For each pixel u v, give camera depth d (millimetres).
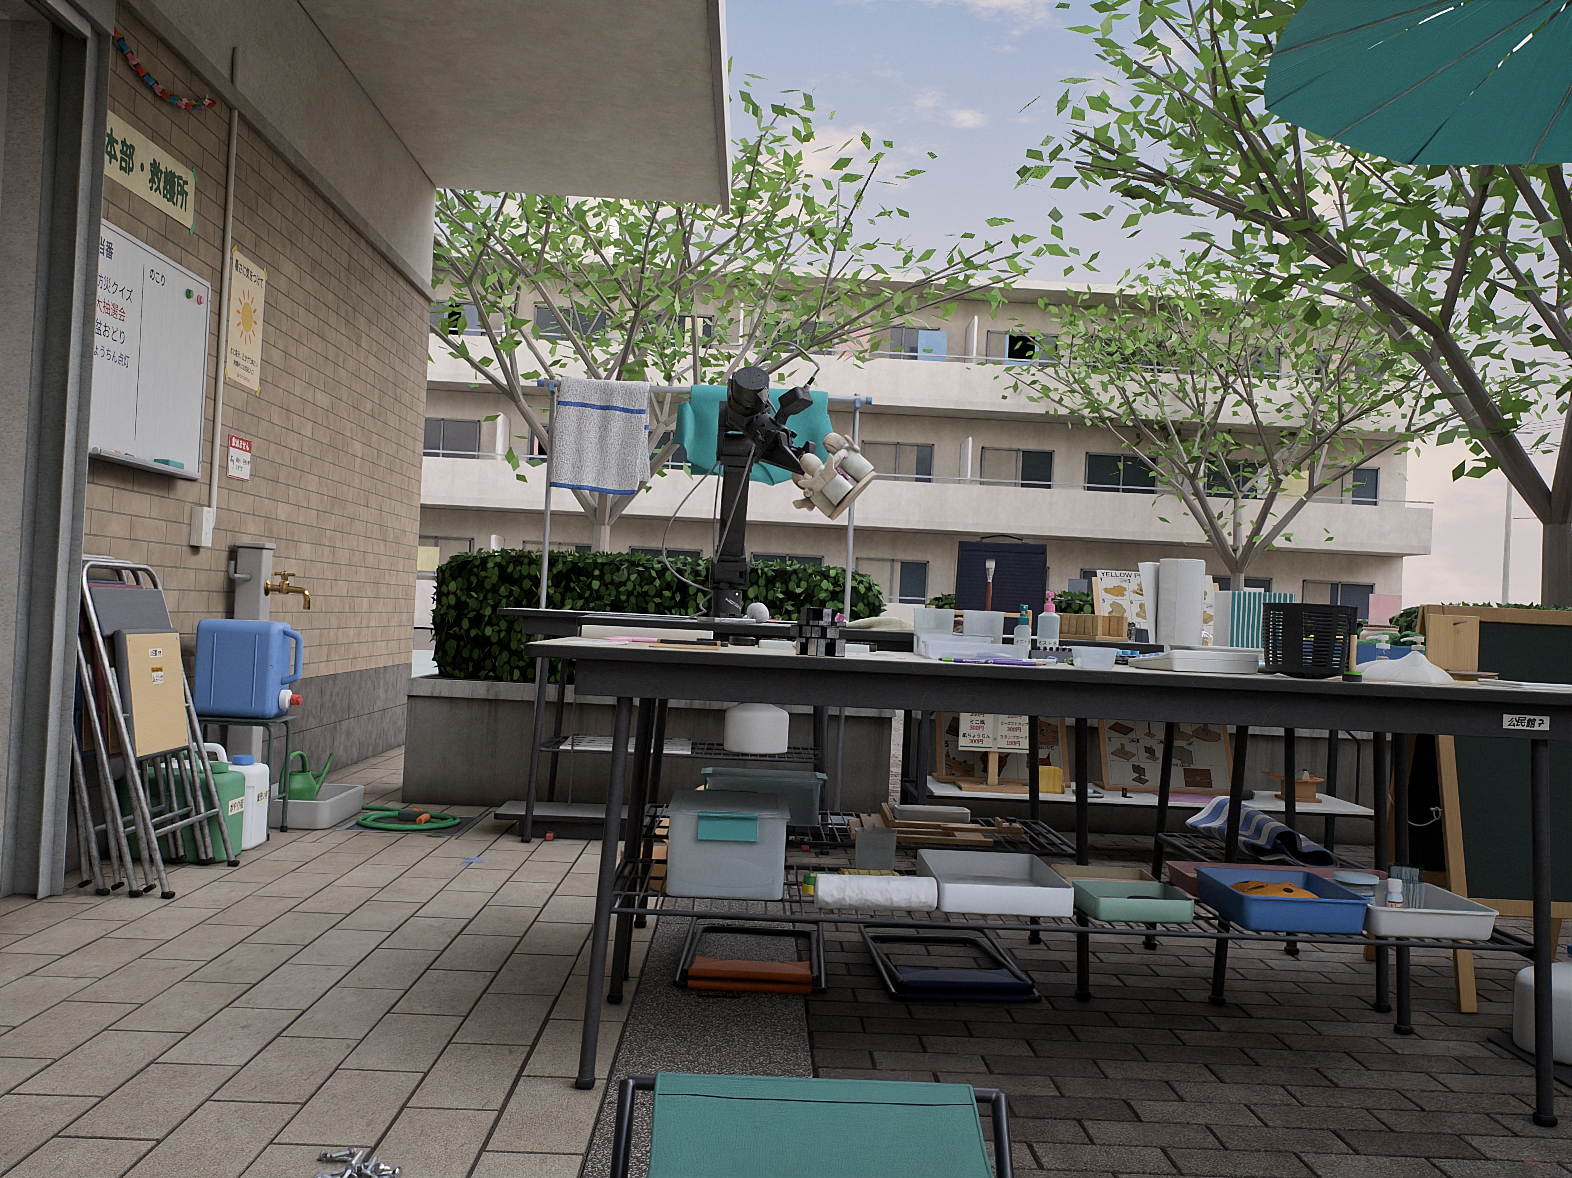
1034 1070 2356
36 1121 1930
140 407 3833
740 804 2400
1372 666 2329
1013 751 4523
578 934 3167
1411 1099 2307
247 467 4675
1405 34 2748
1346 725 2182
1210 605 4893
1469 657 2657
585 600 5129
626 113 5924
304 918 3195
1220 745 4778
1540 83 2943
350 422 5839
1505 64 2894
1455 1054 2571
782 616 4767
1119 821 5125
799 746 5090
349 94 5623
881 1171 977
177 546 4150
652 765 3269
